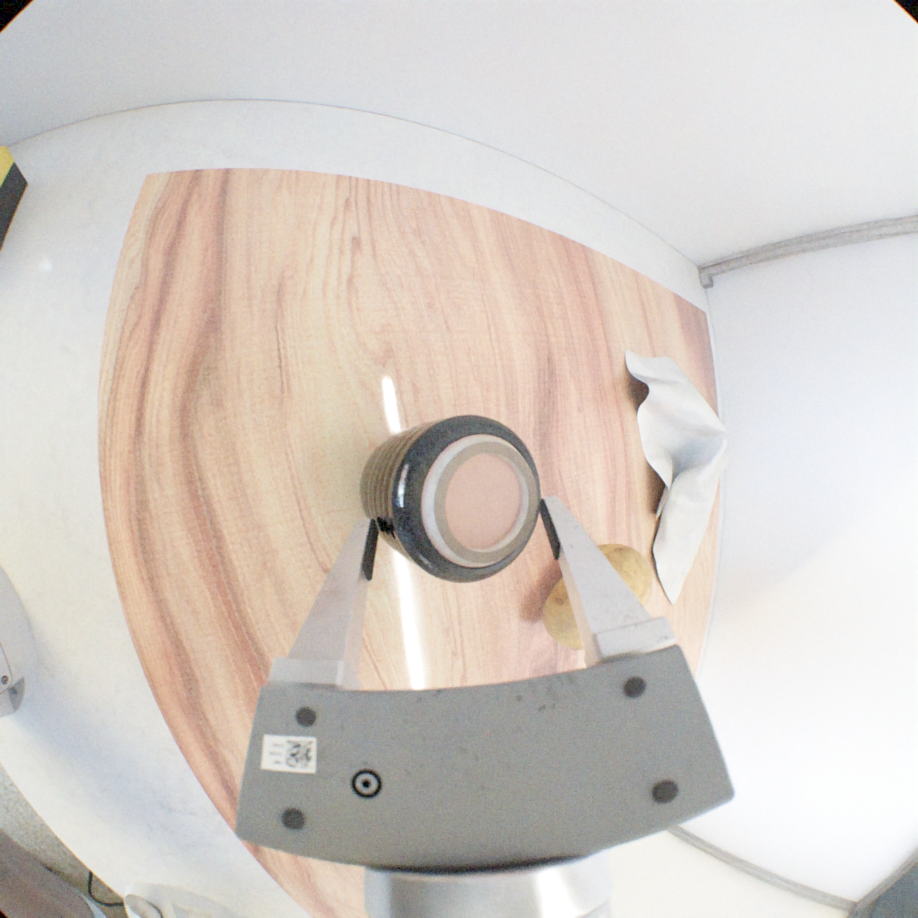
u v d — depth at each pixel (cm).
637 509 35.9
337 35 11.0
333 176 19.3
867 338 25.3
